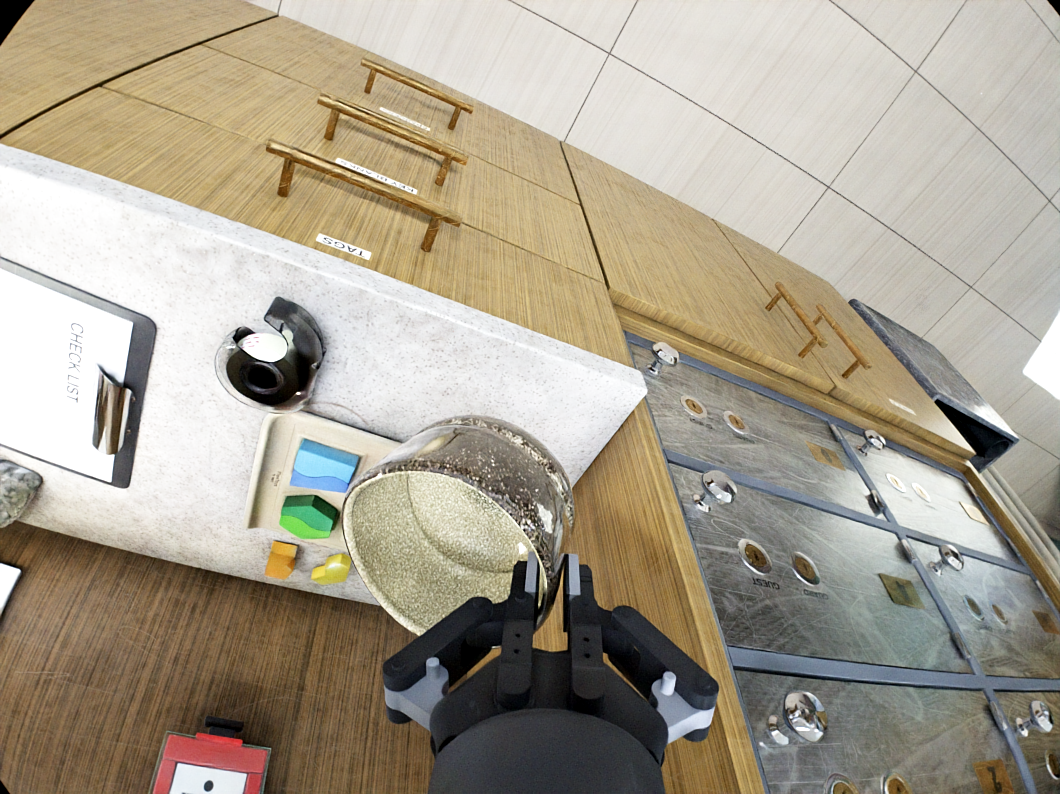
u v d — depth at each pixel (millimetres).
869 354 1007
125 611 550
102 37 532
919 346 1478
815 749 340
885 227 1361
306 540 598
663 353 593
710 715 203
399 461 256
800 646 406
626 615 240
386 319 422
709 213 1316
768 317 854
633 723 187
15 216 338
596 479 529
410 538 339
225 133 491
